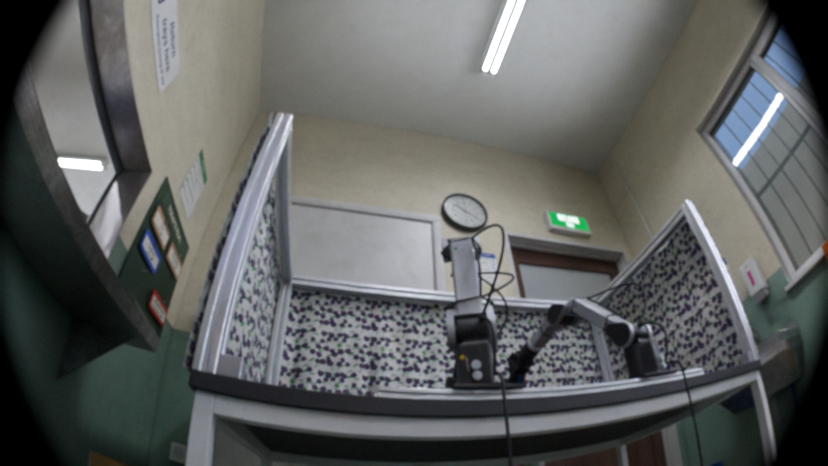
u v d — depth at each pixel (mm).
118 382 944
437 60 2403
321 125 2665
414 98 2640
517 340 1546
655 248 1313
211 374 479
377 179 2429
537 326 1617
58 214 405
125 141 1032
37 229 428
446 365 1411
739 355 832
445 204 2399
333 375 1287
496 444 831
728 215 1695
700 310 1056
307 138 2537
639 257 1399
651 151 2458
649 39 2127
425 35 2255
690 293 1128
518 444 875
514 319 1611
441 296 1554
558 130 2845
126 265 1018
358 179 2390
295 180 2261
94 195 3155
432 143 2820
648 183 2484
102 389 828
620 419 584
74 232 453
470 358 621
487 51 2286
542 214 2609
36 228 426
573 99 2611
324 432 487
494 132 2877
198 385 462
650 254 1354
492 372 600
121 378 969
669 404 612
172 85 1157
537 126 2823
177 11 993
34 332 518
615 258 2640
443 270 2077
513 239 2433
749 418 1232
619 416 582
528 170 2911
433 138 2866
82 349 670
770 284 1320
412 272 2041
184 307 1574
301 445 832
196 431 425
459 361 623
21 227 421
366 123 2797
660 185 2349
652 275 1354
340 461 1045
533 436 782
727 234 1694
